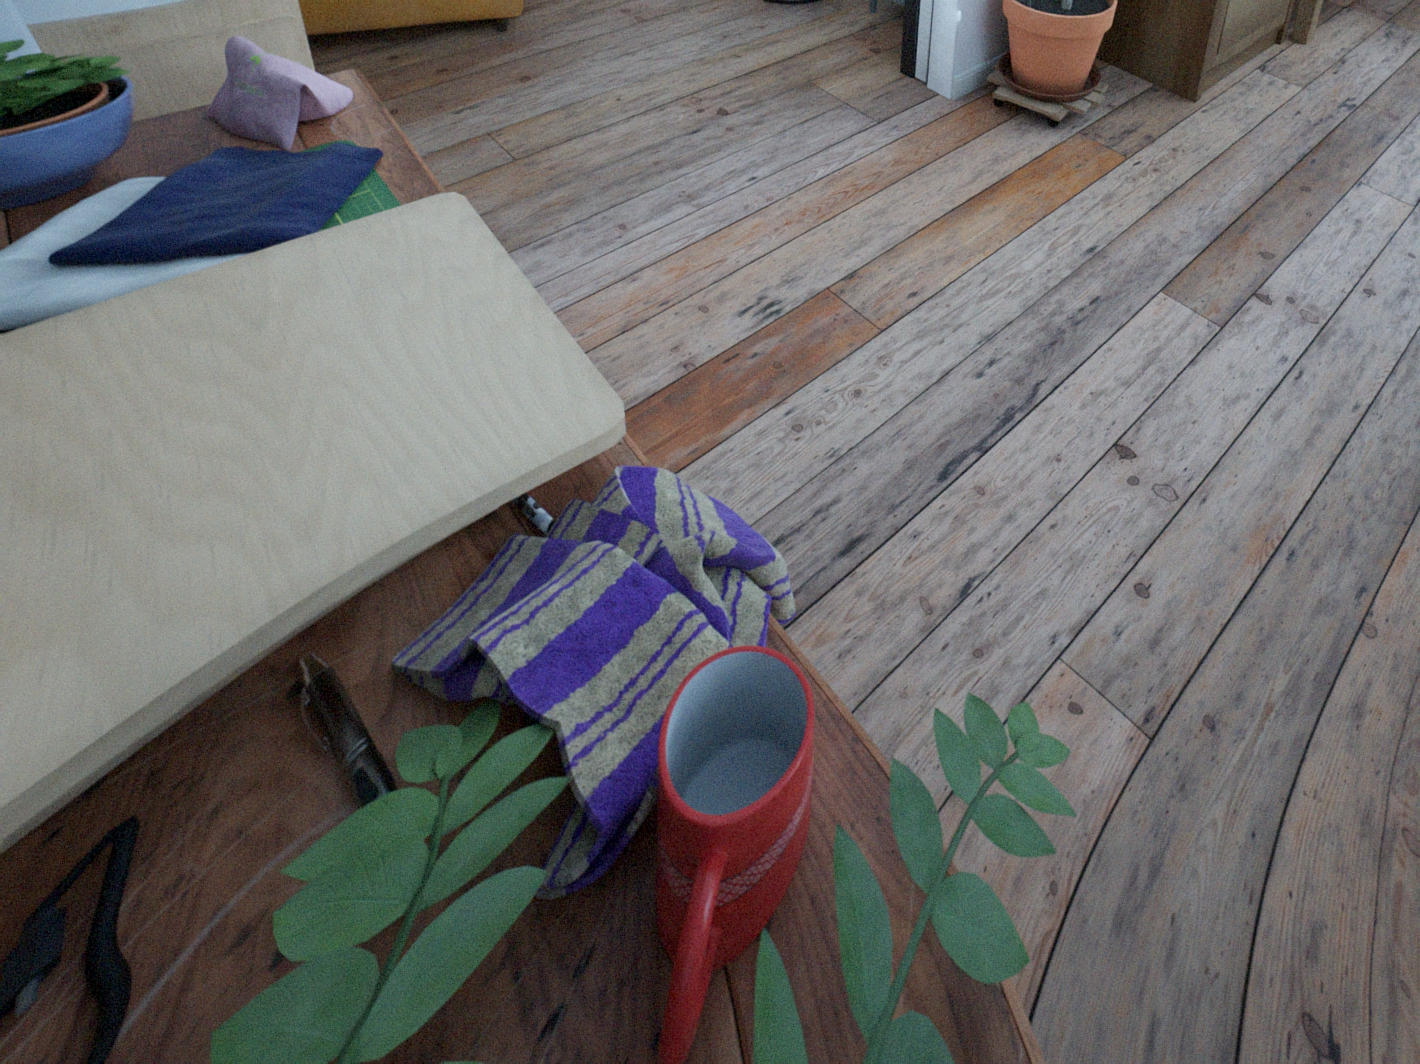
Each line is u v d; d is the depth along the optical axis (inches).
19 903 21.42
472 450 25.00
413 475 24.06
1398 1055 42.89
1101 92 108.65
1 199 36.41
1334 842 46.63
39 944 20.70
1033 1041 19.18
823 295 78.24
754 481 61.66
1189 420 69.76
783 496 60.84
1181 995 42.26
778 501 60.46
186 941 20.50
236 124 41.19
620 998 19.12
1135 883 44.24
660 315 74.45
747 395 68.13
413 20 107.52
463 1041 19.08
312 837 21.03
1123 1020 41.56
